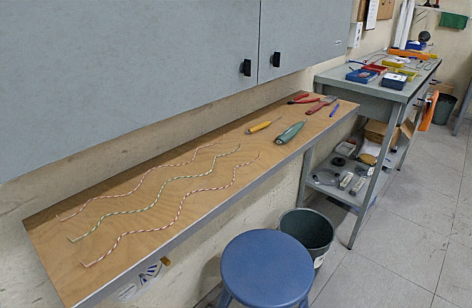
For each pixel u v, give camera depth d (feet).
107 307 2.328
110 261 1.286
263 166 1.991
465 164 6.773
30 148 0.996
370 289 3.898
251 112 2.887
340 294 3.859
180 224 1.501
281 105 3.050
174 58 1.349
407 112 3.417
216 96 1.675
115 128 1.249
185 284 3.172
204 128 2.441
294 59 2.196
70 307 1.074
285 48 2.043
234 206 3.359
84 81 1.065
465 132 8.460
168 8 1.218
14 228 1.498
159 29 1.227
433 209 5.336
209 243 3.236
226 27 1.527
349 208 5.429
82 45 1.006
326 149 5.204
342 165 5.003
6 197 1.410
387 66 4.237
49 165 1.546
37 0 0.829
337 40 2.678
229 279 2.528
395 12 5.649
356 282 4.016
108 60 1.107
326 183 4.522
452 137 8.133
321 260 3.697
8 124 0.906
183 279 3.099
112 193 1.736
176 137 2.230
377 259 4.362
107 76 1.130
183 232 1.461
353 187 4.279
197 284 3.386
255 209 3.834
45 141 1.031
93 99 1.121
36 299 1.755
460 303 3.534
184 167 1.989
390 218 5.171
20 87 0.895
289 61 2.151
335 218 5.218
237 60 1.697
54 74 0.968
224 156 2.117
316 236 4.168
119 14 1.065
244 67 1.738
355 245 4.638
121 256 1.314
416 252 4.432
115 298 1.878
